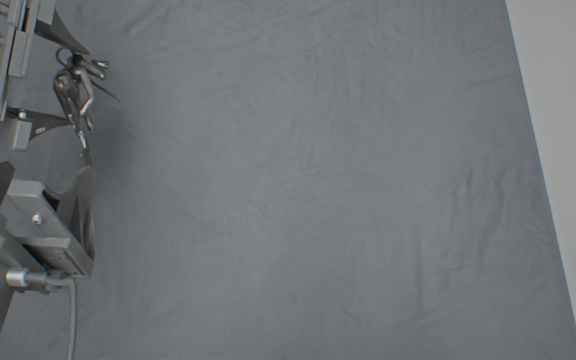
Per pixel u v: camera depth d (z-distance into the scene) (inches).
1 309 13.30
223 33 26.31
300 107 26.16
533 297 25.81
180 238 25.79
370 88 26.24
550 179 25.49
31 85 26.09
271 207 25.90
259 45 26.29
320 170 26.01
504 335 25.70
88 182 16.85
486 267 25.86
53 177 25.87
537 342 25.70
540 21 23.70
